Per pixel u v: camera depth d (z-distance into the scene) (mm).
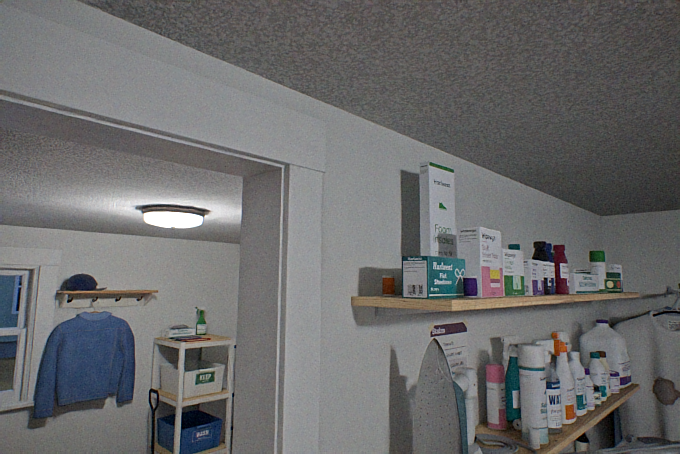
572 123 1033
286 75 806
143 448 3552
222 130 720
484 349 1336
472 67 770
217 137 712
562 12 612
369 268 984
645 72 783
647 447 1096
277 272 805
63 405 3074
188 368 3820
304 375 803
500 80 818
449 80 820
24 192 1899
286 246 803
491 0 588
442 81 824
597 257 1576
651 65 758
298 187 831
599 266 1571
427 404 913
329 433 857
